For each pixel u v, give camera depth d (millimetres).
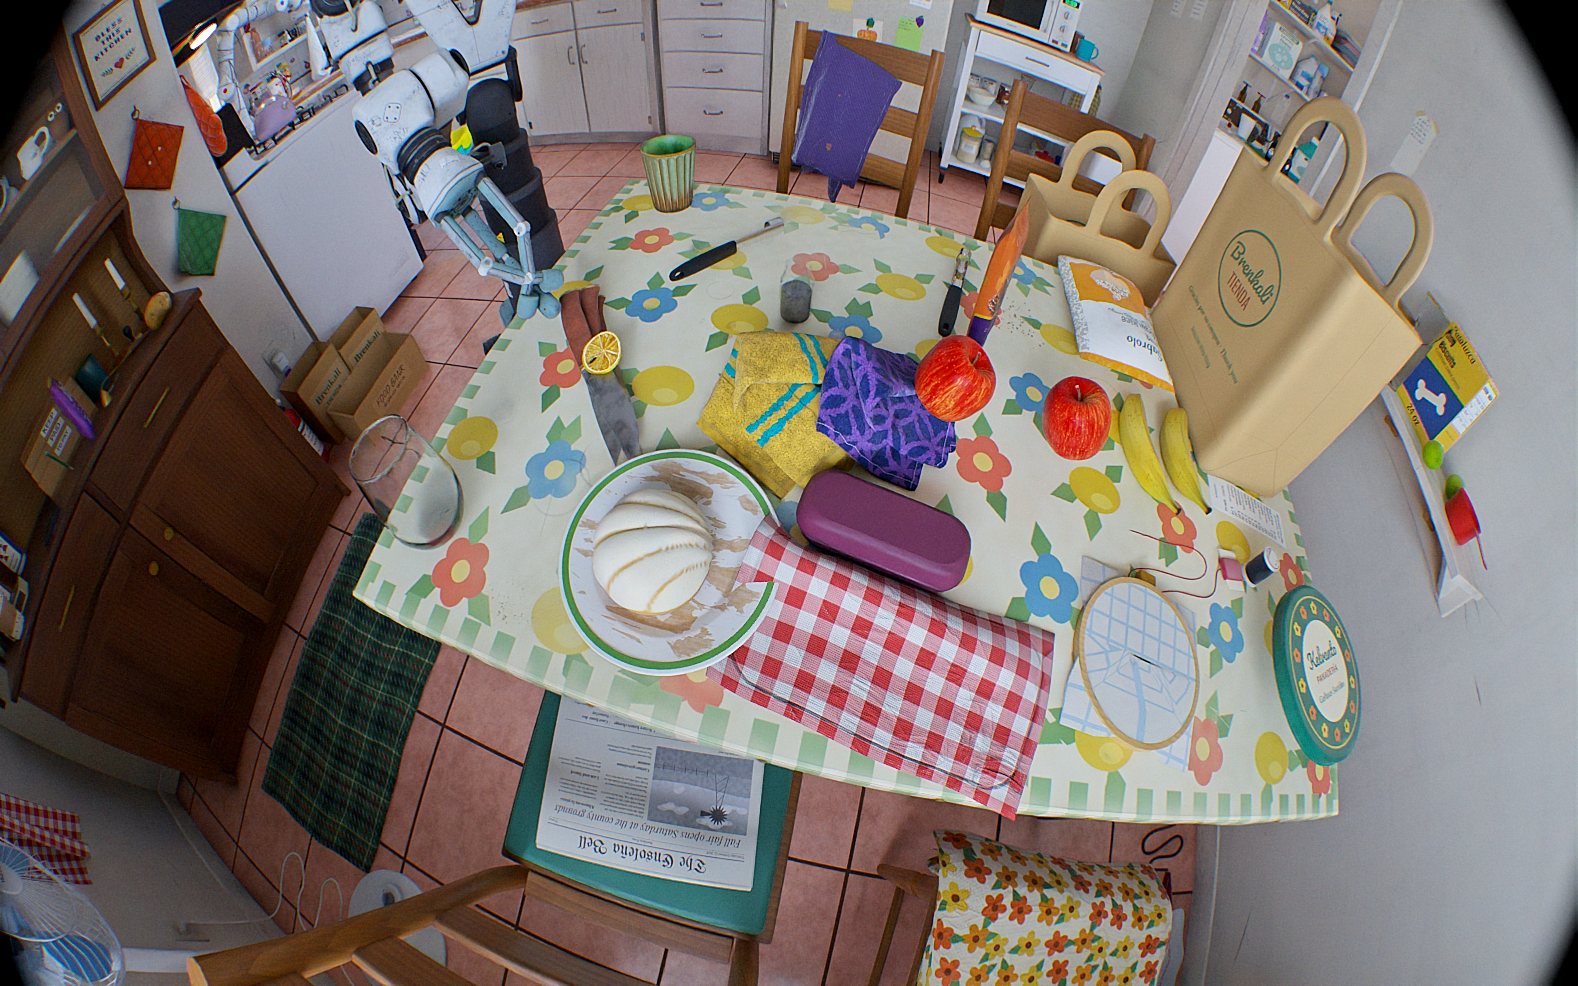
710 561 412
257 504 898
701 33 1799
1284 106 1360
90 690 328
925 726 381
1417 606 458
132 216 371
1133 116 1762
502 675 1092
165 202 471
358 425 1265
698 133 2291
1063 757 373
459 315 1676
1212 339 506
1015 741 378
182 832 621
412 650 1083
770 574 413
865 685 394
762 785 614
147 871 367
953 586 416
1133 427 511
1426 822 306
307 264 1176
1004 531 470
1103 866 600
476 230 451
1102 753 374
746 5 1658
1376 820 434
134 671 482
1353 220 315
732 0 1642
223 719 780
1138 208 1793
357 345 1337
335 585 1134
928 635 396
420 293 1755
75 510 302
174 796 703
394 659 1068
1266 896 652
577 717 626
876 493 431
